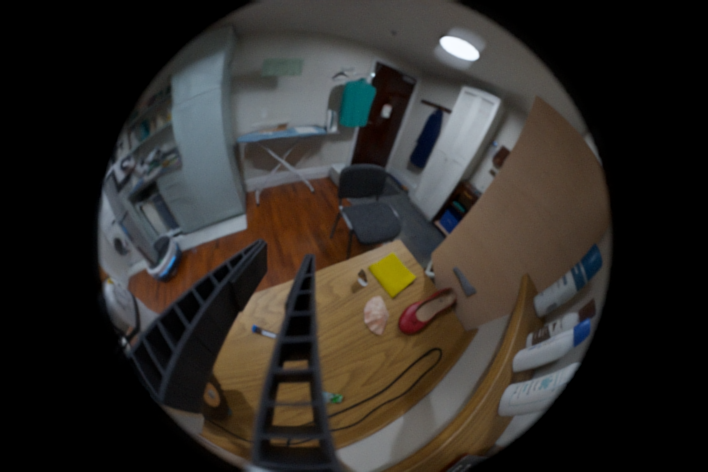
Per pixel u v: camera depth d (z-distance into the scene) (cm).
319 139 190.7
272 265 133.5
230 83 67.1
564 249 13.1
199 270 104.7
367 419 21.9
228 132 97.0
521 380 5.8
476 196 149.6
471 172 168.0
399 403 25.1
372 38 72.2
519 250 26.5
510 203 26.6
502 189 27.6
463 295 46.1
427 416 15.7
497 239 32.4
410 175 269.2
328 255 154.9
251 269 5.9
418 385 29.8
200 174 91.1
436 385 25.8
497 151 120.3
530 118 11.9
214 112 61.4
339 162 240.4
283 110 133.0
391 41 71.1
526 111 56.1
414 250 184.8
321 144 198.7
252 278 6.2
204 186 102.0
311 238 163.4
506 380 6.7
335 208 201.8
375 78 141.5
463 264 44.5
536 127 11.7
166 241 82.3
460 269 45.9
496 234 32.4
